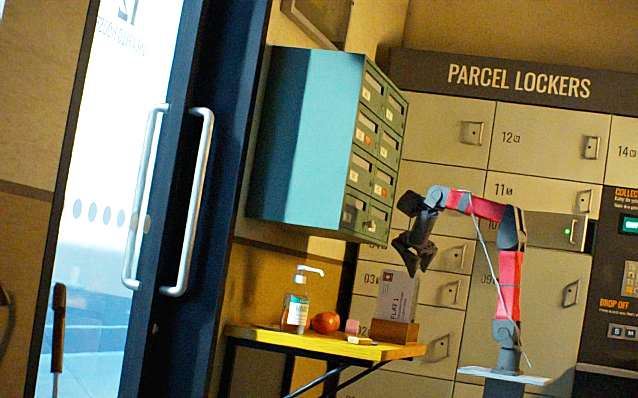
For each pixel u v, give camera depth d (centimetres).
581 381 407.5
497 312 310.5
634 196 409.9
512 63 426.6
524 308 415.3
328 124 316.0
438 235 428.3
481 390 416.0
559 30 471.4
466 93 429.8
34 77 198.8
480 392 416.0
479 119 427.1
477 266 421.5
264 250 341.4
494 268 419.8
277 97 320.7
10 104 192.1
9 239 197.9
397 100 365.1
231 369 317.7
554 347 410.8
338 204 312.8
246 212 319.3
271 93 321.3
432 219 324.5
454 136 428.9
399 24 477.3
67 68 210.1
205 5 308.8
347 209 320.5
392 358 319.4
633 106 413.2
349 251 445.0
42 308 212.5
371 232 353.9
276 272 356.1
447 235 425.5
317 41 360.3
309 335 324.6
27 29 193.8
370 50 434.6
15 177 197.2
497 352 416.1
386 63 440.7
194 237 304.8
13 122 194.0
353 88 315.3
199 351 307.0
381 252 431.3
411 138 433.1
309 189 315.4
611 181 412.3
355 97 314.9
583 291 410.3
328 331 342.9
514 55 475.1
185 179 312.6
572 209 414.7
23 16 191.8
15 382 205.7
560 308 411.8
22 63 194.0
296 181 316.6
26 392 209.8
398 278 354.8
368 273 431.7
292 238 368.0
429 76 434.2
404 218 430.4
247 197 320.1
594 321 408.7
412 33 487.4
